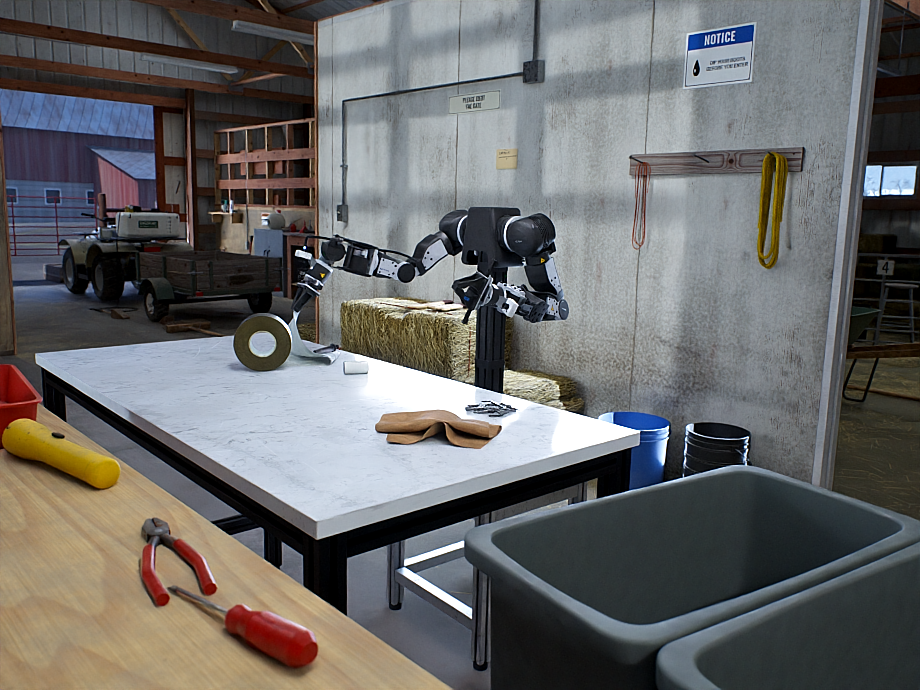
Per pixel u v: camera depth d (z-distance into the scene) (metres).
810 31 2.821
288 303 10.078
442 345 3.787
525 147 3.882
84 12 11.321
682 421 3.362
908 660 0.853
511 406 1.661
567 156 3.692
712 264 3.190
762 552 1.093
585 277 3.679
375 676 0.620
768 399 3.066
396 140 4.627
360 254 2.168
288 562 2.724
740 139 3.053
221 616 0.705
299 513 1.060
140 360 2.051
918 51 9.546
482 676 2.083
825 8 2.776
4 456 1.130
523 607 0.789
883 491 3.592
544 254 2.078
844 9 2.729
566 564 0.945
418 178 4.510
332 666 0.632
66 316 8.447
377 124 4.748
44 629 0.676
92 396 1.741
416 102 4.462
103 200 15.940
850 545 0.989
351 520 1.064
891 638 0.829
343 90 4.975
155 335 7.366
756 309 3.069
